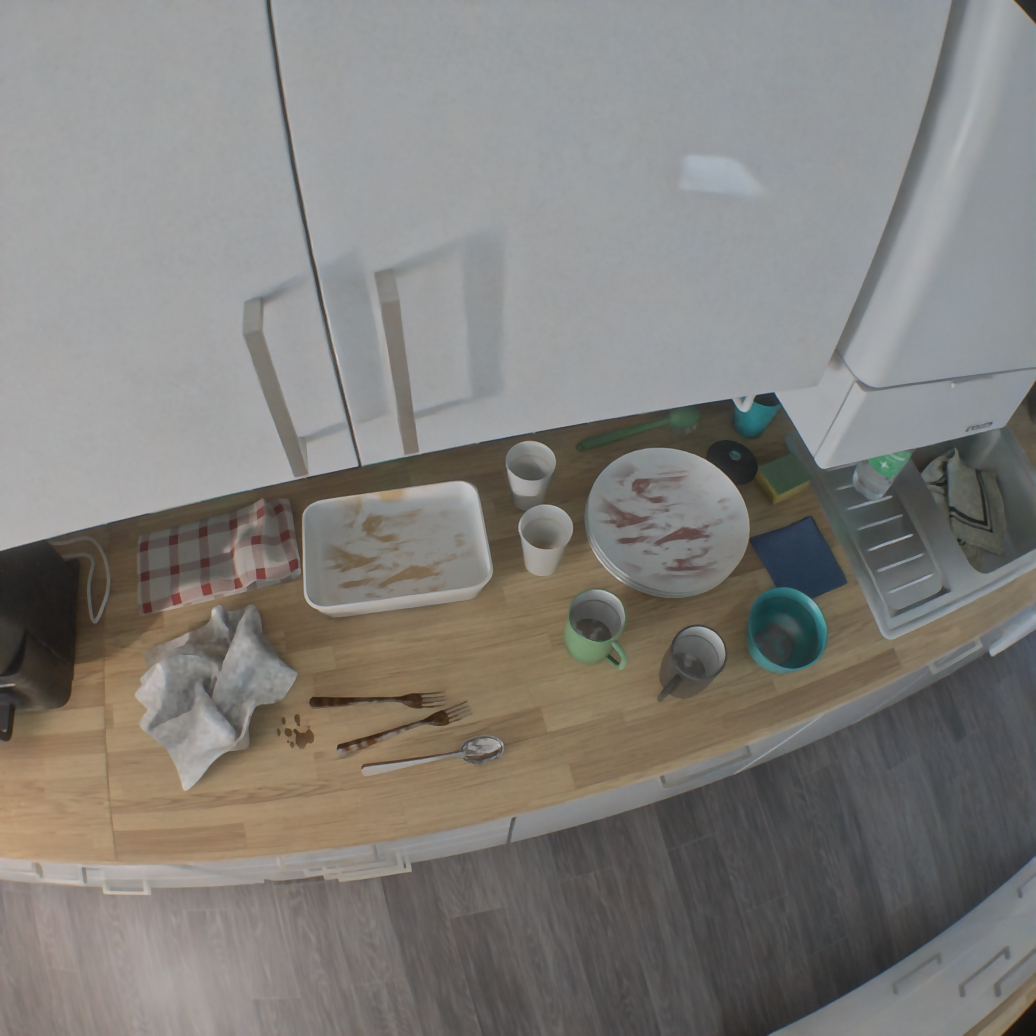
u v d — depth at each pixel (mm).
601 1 291
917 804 1580
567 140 376
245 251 386
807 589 1008
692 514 1061
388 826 819
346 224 392
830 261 508
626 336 541
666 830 1611
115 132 282
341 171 359
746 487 1126
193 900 1456
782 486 1081
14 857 720
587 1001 1342
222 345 443
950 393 689
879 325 584
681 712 908
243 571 999
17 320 356
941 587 1012
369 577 1022
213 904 1457
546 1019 1315
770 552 1045
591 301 500
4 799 774
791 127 385
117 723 875
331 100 316
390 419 558
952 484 1269
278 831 806
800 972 1333
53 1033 1088
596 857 1577
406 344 493
